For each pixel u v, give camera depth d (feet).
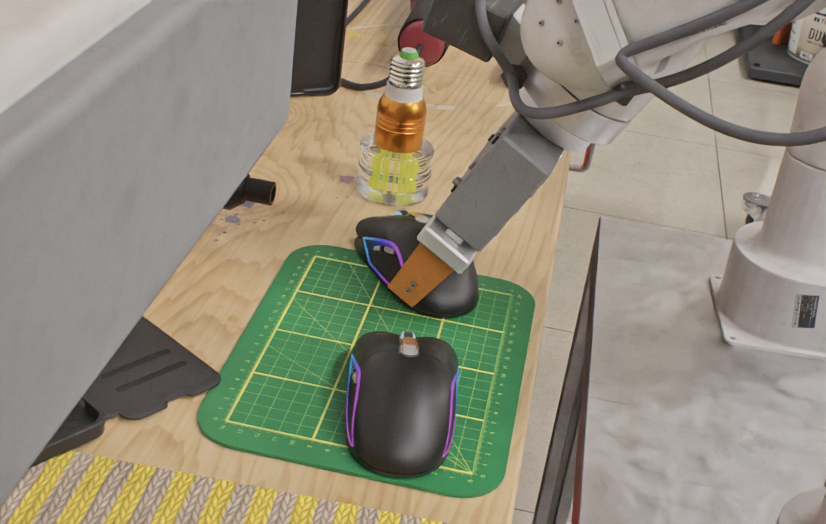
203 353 2.389
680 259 4.085
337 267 2.731
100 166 0.361
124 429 2.153
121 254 0.395
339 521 1.995
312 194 3.062
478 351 2.495
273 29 0.535
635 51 2.031
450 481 2.118
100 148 0.359
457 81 3.900
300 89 3.635
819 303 3.536
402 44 3.769
